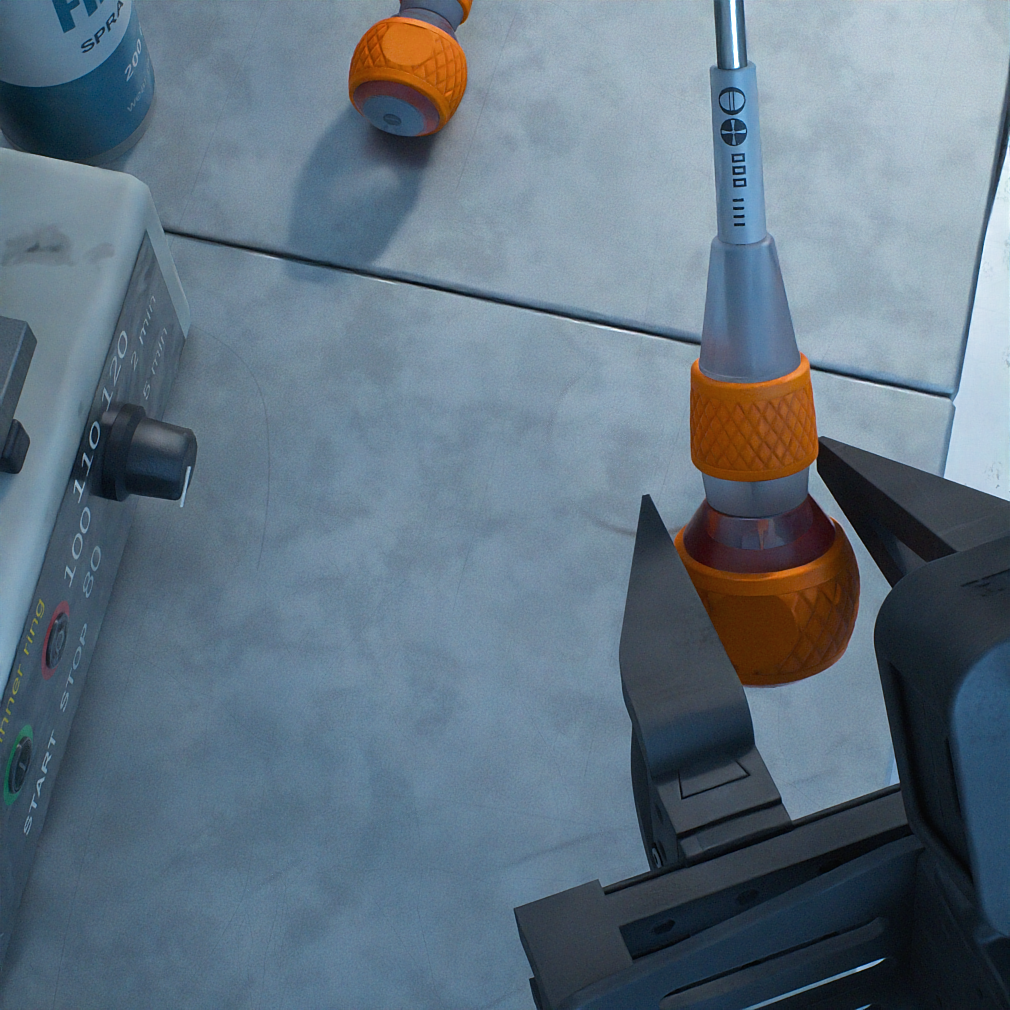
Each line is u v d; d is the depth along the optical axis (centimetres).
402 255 74.4
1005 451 88.1
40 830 66.3
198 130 75.8
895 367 73.2
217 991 66.6
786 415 41.8
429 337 73.4
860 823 36.2
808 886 33.8
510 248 74.5
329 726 69.2
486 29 77.1
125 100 72.4
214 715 69.3
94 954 66.9
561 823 68.3
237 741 69.1
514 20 77.2
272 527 71.3
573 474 71.9
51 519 60.3
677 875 35.9
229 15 77.2
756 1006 66.6
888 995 37.2
